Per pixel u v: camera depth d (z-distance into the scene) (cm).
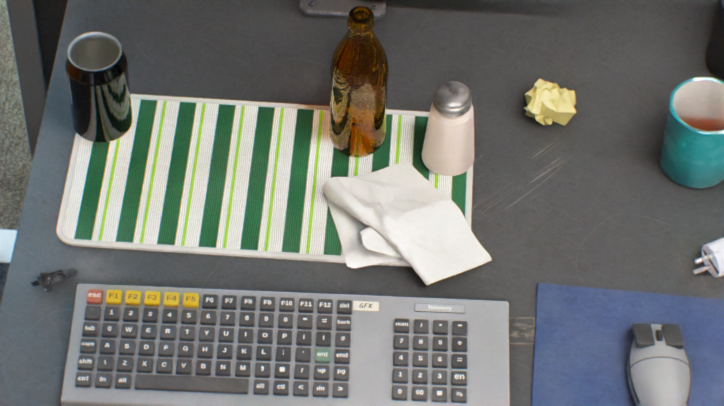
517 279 207.4
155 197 212.9
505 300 205.7
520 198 214.5
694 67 227.5
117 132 216.2
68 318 202.9
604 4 233.7
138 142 217.8
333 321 201.1
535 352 201.2
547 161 217.9
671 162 214.5
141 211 211.6
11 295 204.6
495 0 233.7
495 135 220.2
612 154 218.8
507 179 216.2
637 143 219.9
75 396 195.4
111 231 209.8
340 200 209.0
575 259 209.3
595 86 225.3
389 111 221.6
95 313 200.5
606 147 219.4
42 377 198.2
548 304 205.1
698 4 234.1
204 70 225.5
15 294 204.7
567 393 198.1
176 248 208.5
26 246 208.8
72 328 200.0
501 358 198.9
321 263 208.2
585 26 231.3
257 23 230.4
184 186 214.0
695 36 230.7
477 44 229.1
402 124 220.4
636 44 229.7
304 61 226.7
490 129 220.8
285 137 218.8
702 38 230.5
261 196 213.3
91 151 216.9
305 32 229.7
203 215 211.5
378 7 231.4
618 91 224.9
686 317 204.4
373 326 200.8
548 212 213.3
